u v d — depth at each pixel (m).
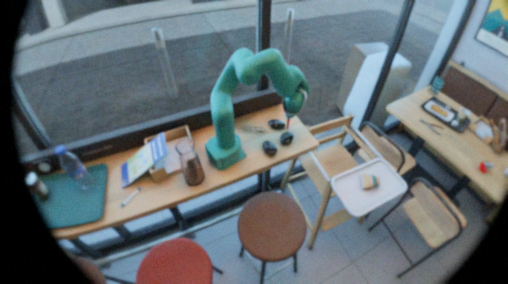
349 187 1.193
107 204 0.775
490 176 1.243
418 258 1.502
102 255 1.390
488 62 1.861
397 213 1.805
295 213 1.086
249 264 1.500
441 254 1.501
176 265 0.873
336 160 1.578
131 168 0.873
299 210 1.100
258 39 1.073
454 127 1.601
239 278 1.424
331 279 1.427
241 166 0.946
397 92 2.273
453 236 1.000
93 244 1.410
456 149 1.435
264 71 0.737
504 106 1.752
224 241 1.619
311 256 1.552
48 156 0.802
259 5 0.975
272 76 0.757
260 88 1.236
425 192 1.159
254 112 1.214
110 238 1.468
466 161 1.351
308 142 1.061
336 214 1.504
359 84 2.365
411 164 1.676
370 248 1.588
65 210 0.725
